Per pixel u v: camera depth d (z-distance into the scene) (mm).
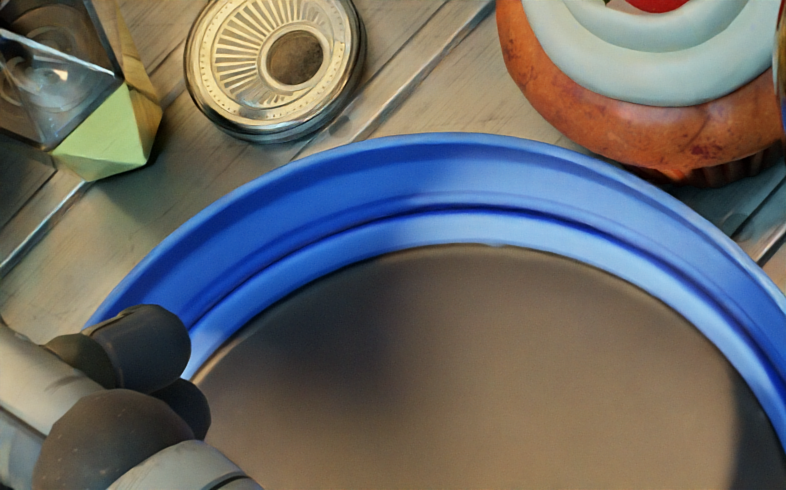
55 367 230
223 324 391
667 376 368
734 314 362
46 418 223
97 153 398
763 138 337
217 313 389
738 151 337
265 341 395
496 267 387
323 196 384
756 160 362
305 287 395
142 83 403
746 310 355
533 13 342
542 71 345
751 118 334
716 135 335
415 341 384
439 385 379
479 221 381
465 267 388
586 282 380
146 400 225
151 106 411
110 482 216
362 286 393
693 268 365
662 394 367
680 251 362
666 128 336
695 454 361
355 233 387
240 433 388
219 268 388
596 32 332
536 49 346
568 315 378
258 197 377
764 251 376
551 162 363
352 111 412
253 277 390
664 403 366
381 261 394
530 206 381
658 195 348
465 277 387
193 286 388
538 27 341
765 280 337
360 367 386
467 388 377
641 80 329
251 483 219
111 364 275
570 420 369
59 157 388
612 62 331
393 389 381
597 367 372
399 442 376
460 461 371
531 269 384
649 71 328
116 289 373
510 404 373
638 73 329
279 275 390
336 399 384
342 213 389
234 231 385
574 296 379
